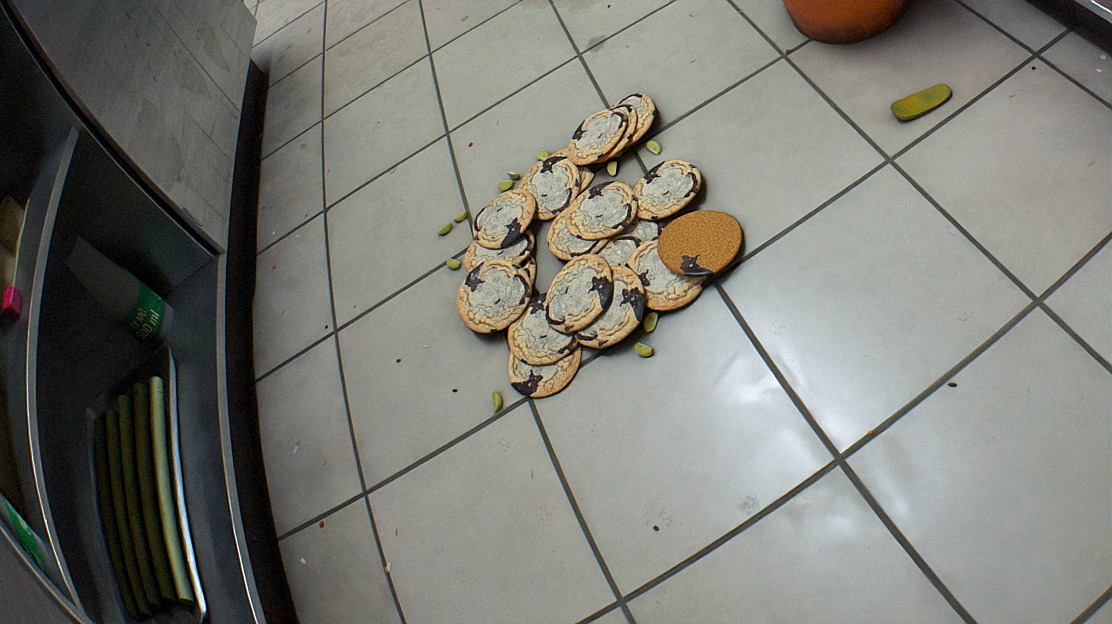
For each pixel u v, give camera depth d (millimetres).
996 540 602
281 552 589
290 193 1112
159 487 503
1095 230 856
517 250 935
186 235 802
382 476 695
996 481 649
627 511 665
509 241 937
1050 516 610
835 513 647
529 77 1256
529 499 678
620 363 809
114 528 424
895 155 1002
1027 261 841
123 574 360
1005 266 842
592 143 1056
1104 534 585
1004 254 854
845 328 813
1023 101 1036
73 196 628
